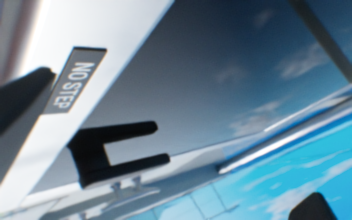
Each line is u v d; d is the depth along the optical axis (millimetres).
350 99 3575
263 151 4601
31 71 51
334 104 3664
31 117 51
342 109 3645
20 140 52
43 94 52
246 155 4812
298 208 88
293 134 4165
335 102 3490
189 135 526
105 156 281
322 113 3839
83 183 265
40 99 51
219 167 5294
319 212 81
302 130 4062
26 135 56
